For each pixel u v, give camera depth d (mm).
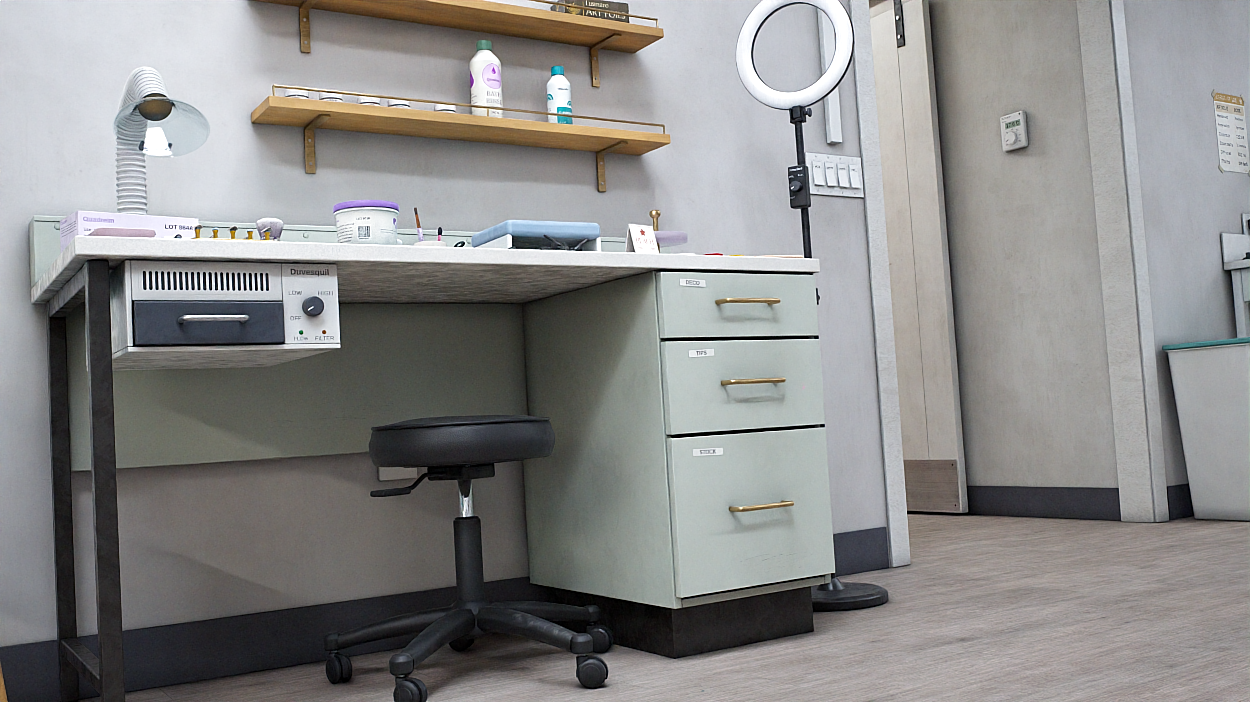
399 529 2484
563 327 2476
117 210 2106
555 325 2505
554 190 2759
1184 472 4032
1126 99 4008
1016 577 2917
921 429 4726
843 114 3287
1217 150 4313
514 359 2609
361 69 2523
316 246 1820
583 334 2407
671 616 2193
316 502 2393
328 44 2487
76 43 2215
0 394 2097
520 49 2740
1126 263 3976
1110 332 4034
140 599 2196
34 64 2172
